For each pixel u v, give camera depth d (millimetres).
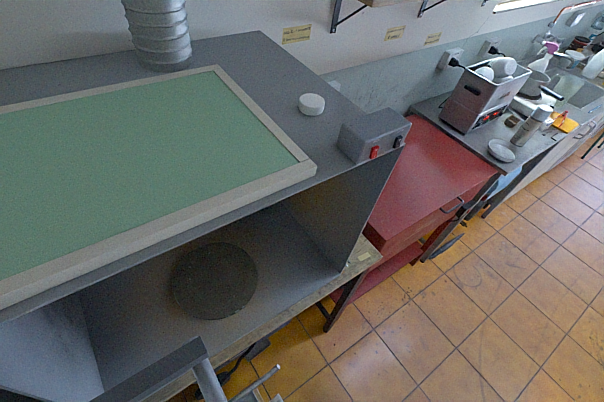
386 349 1689
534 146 1556
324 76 1159
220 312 854
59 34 635
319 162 525
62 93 573
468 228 2321
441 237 1857
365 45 1171
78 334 726
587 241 2365
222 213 429
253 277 931
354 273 1014
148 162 455
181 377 772
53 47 644
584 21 2358
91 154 453
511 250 2229
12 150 441
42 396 463
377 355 1664
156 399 737
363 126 521
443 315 1852
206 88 599
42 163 432
